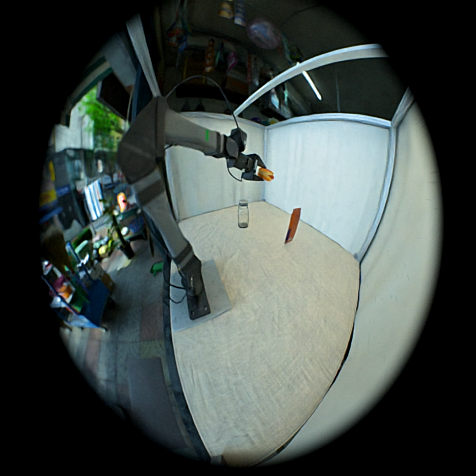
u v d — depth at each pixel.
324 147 0.433
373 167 0.167
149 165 0.096
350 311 0.151
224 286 0.331
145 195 0.105
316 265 0.376
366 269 0.207
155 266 1.103
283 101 1.199
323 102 0.994
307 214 0.702
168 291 0.861
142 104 0.275
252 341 0.182
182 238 0.191
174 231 0.170
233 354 0.153
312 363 0.092
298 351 0.135
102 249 0.733
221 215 0.833
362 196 0.277
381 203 0.154
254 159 0.371
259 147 0.904
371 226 0.239
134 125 0.052
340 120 0.251
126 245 1.012
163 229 0.147
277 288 0.317
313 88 0.783
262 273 0.378
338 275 0.297
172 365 0.287
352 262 0.324
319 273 0.336
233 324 0.223
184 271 0.210
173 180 0.631
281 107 1.230
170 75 0.404
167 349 0.381
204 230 0.640
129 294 0.613
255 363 0.132
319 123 0.389
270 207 1.002
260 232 0.625
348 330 0.106
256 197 1.148
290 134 0.633
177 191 0.681
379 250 0.140
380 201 0.163
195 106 0.839
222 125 0.648
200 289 0.276
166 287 0.895
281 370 0.105
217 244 0.528
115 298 0.445
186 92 0.641
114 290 0.510
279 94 1.152
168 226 0.156
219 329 0.208
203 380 0.086
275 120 1.358
